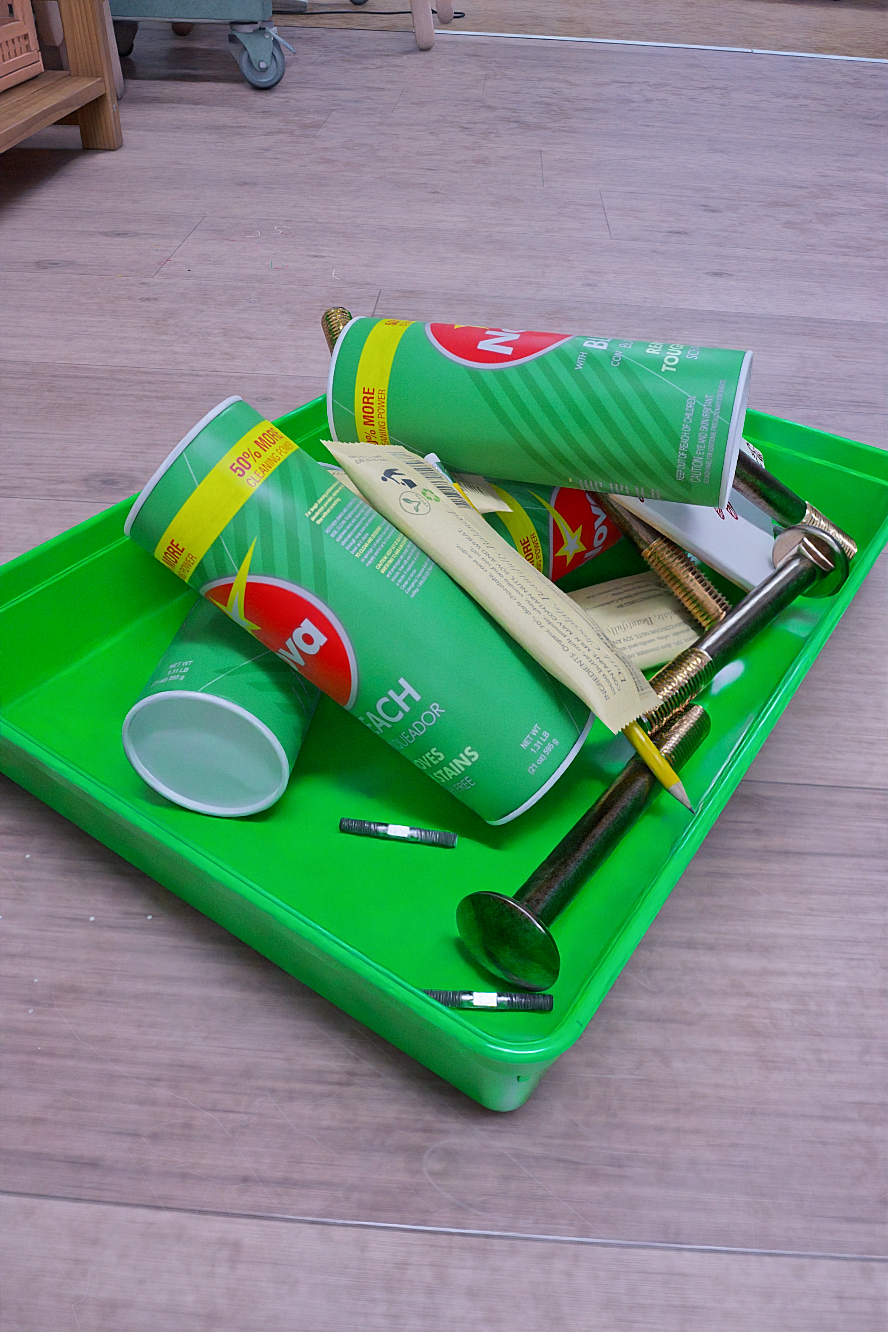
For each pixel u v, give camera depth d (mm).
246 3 1448
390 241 969
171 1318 260
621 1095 314
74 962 343
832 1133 306
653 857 386
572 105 1542
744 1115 310
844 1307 268
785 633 500
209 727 363
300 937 296
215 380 708
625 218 1065
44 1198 282
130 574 473
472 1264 274
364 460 375
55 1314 259
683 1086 317
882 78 1921
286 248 942
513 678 353
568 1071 319
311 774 413
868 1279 274
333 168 1181
